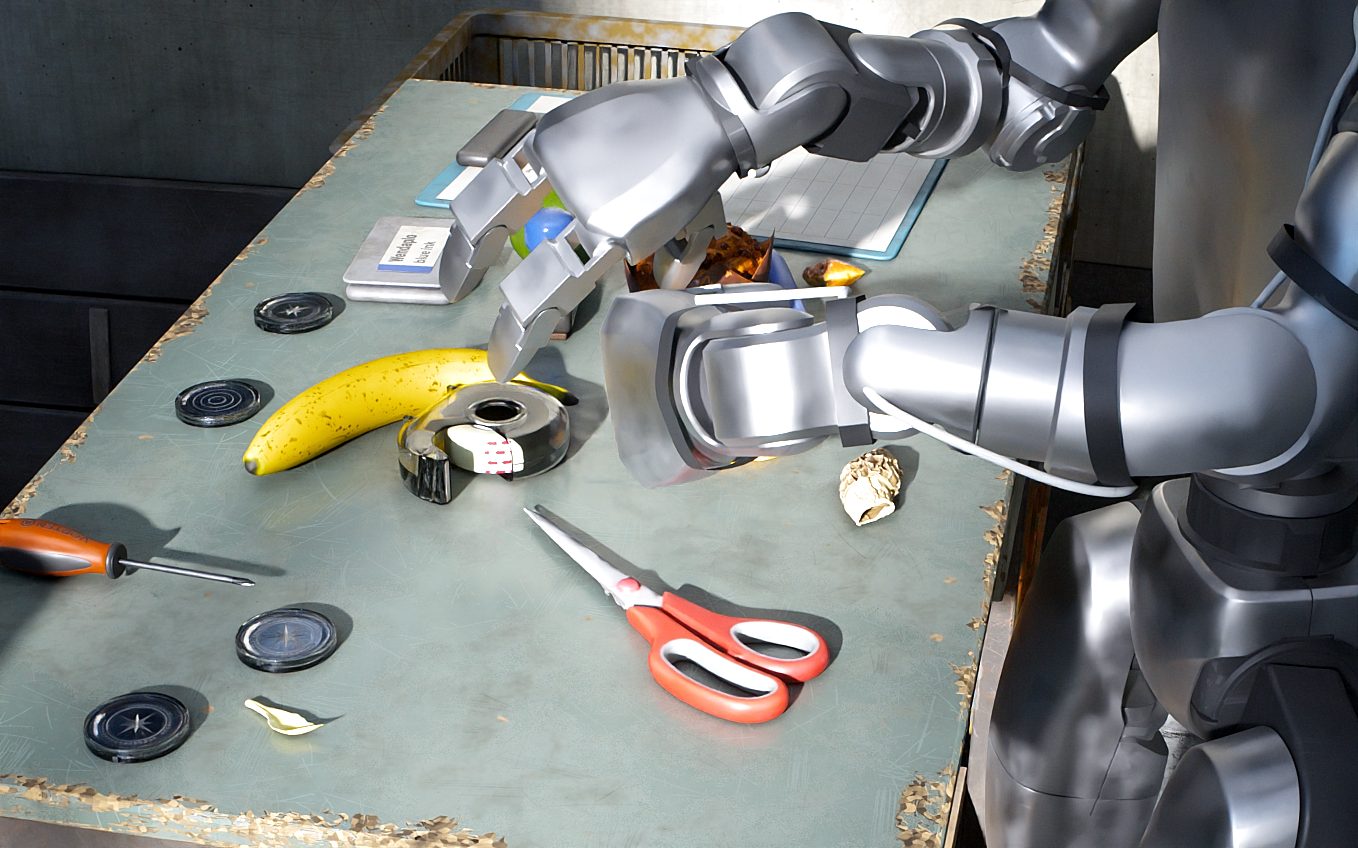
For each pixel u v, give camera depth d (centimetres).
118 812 94.8
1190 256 108.1
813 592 109.9
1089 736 134.7
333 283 136.8
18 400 253.5
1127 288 234.4
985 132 118.8
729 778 97.6
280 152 240.2
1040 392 89.5
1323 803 112.0
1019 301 138.0
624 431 101.6
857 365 90.1
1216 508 116.1
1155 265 114.9
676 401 95.0
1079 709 133.4
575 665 104.0
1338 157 88.4
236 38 233.1
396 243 138.1
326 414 117.3
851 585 110.5
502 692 102.1
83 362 250.3
